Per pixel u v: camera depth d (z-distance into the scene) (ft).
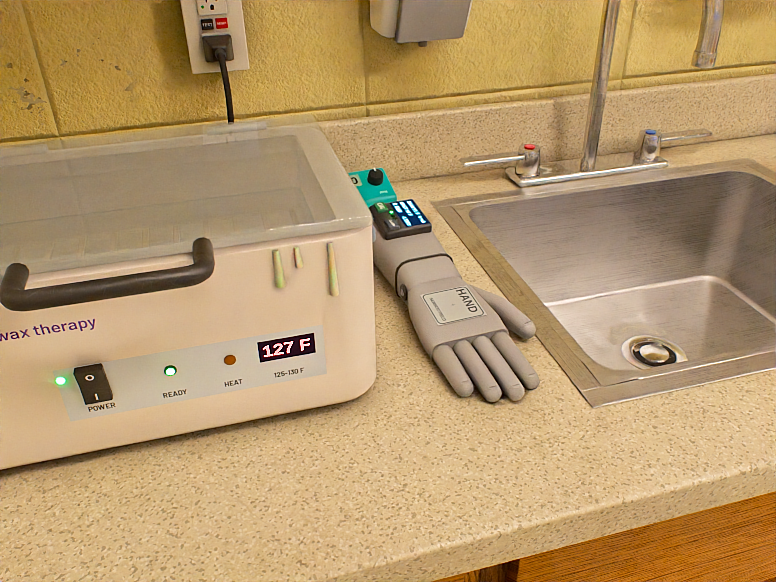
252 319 1.708
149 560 1.564
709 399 1.988
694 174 3.349
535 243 3.277
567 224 3.276
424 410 1.970
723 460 1.789
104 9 2.686
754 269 3.407
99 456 1.840
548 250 3.317
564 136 3.462
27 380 1.628
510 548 1.657
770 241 3.293
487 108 3.270
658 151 3.413
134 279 1.420
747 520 2.075
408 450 1.839
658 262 3.537
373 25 2.905
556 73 3.346
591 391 2.017
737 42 3.528
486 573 1.969
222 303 1.662
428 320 2.177
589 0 3.198
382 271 2.536
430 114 3.208
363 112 3.186
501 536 1.621
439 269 2.360
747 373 2.073
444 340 2.118
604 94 3.186
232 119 2.523
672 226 3.452
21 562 1.565
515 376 2.013
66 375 1.648
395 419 1.941
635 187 3.282
